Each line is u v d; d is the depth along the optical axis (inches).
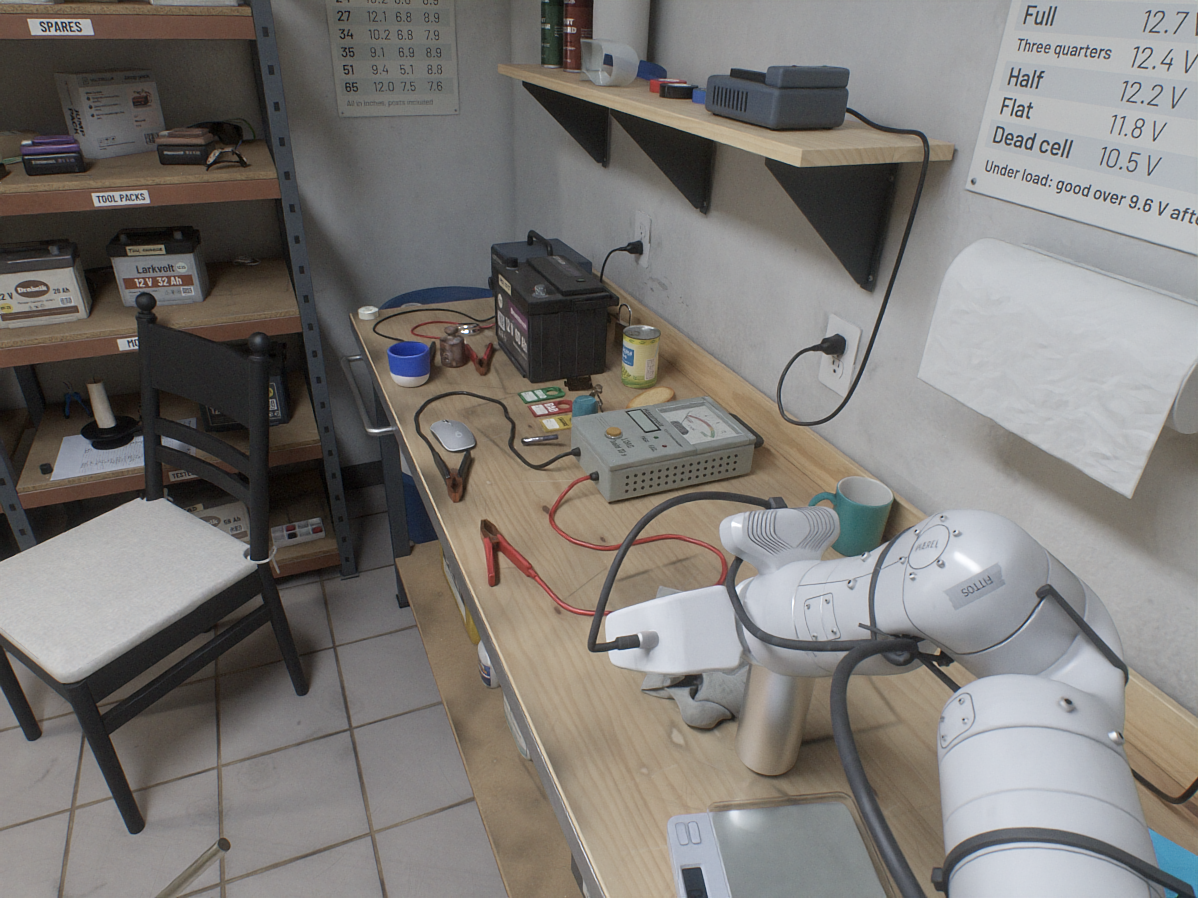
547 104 69.40
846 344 47.53
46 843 64.80
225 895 61.72
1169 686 32.76
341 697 79.61
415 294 98.18
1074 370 28.87
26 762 71.49
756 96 38.96
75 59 77.33
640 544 45.38
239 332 77.15
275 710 77.86
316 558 92.75
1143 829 10.63
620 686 36.00
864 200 41.82
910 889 8.23
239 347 87.79
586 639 38.56
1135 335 26.86
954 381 34.16
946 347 34.24
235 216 89.90
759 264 54.74
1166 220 29.60
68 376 90.63
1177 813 31.01
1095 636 13.45
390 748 74.46
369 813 68.55
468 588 41.67
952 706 12.80
